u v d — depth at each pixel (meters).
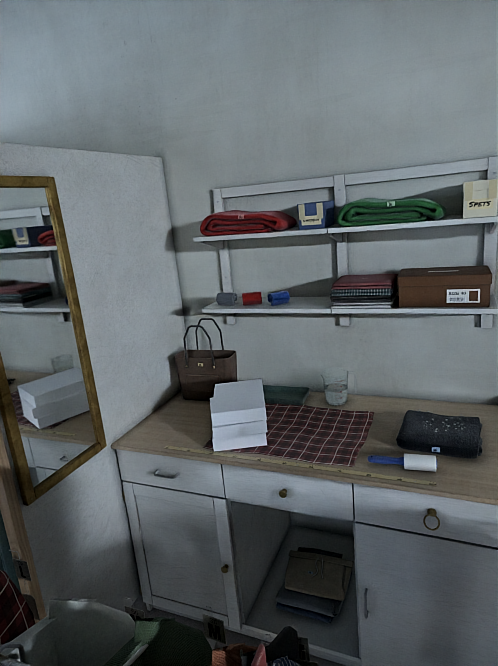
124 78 2.256
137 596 2.191
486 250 1.859
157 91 2.212
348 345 2.206
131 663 0.502
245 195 2.172
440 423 1.830
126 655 0.499
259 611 2.082
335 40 1.874
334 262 2.121
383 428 1.905
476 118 1.770
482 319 1.935
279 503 1.754
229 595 1.986
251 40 1.992
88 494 1.875
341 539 2.459
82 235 1.812
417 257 1.982
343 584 2.073
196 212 2.310
